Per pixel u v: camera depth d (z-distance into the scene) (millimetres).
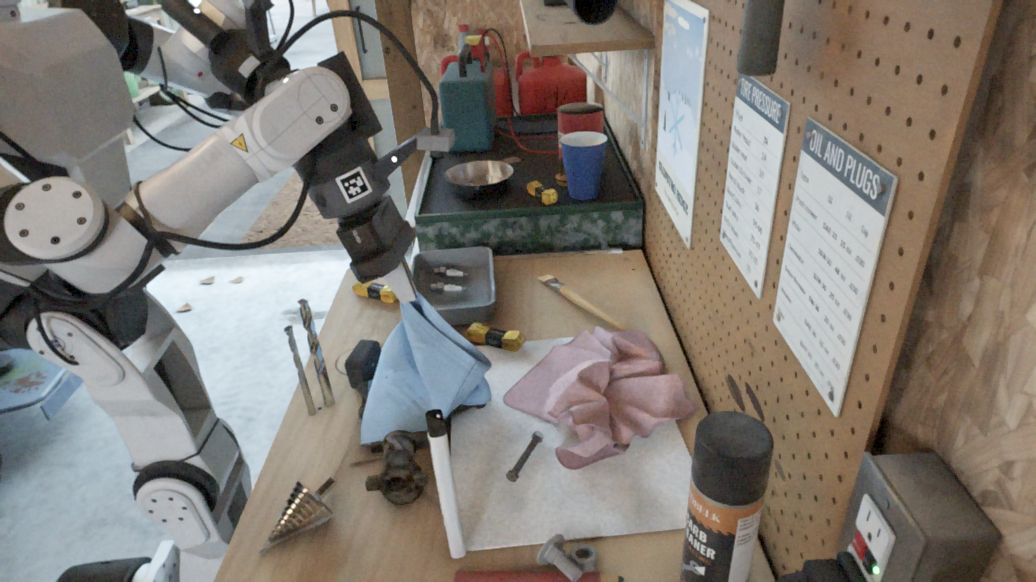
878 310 450
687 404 896
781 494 652
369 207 754
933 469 420
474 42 1921
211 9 930
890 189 421
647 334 1049
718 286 820
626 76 1462
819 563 446
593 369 907
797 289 575
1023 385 354
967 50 347
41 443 2244
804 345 568
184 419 1098
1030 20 334
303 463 848
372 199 735
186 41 930
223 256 3420
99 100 884
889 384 451
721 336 821
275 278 3175
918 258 401
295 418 925
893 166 422
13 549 1862
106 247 603
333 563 714
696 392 921
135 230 614
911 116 399
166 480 1112
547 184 1443
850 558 445
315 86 668
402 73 2782
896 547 402
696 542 604
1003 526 376
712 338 862
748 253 695
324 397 934
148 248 616
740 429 562
